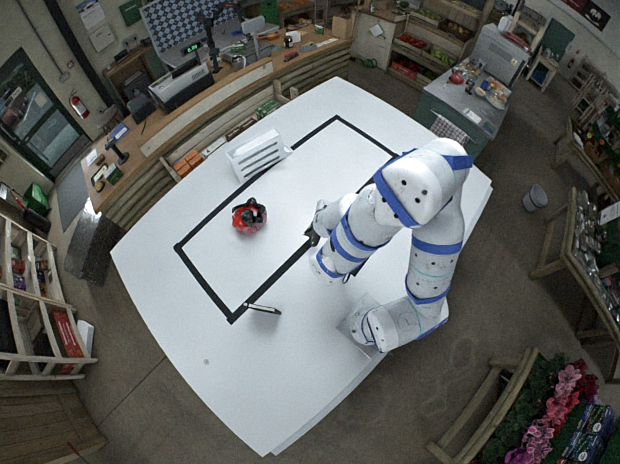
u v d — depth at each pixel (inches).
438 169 12.05
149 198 57.48
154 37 77.84
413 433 53.96
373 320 22.07
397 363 63.86
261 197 45.93
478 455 31.22
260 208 40.70
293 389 32.99
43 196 81.27
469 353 63.54
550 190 90.29
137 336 64.58
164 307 37.42
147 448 47.33
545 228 81.32
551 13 124.58
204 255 41.41
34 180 75.58
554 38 102.17
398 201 12.75
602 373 48.00
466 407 54.40
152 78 106.08
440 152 13.03
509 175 92.07
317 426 56.33
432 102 63.03
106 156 49.58
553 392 28.74
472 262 75.85
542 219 83.15
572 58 147.27
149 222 43.91
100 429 46.39
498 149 98.44
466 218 44.57
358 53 121.43
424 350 65.05
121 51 77.34
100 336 62.75
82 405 48.09
